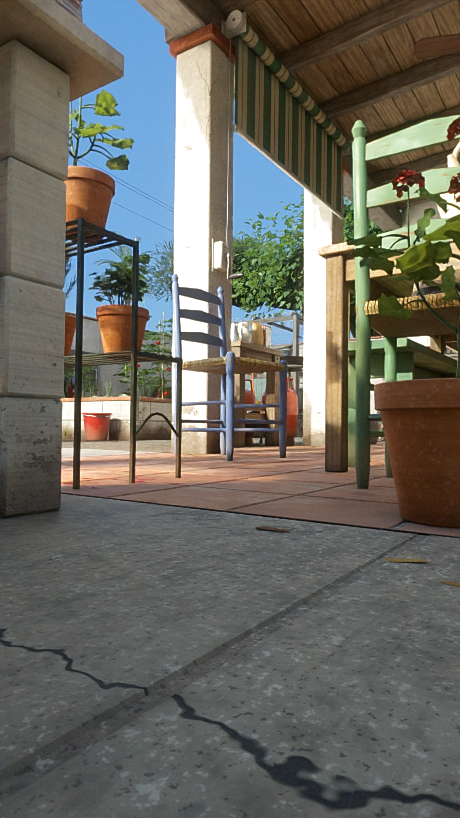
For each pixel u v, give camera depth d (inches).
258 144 129.37
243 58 125.48
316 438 171.63
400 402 32.48
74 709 11.11
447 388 30.68
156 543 26.94
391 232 51.15
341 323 71.89
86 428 210.99
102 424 210.77
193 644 14.49
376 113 172.16
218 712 11.05
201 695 11.75
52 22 33.44
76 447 49.34
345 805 8.37
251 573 21.60
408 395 32.02
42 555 24.20
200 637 14.98
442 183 48.59
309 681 12.44
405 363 77.75
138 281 62.04
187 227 119.72
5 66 34.62
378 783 8.89
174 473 67.31
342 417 71.57
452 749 9.86
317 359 172.37
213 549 25.76
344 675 12.76
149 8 112.90
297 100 147.00
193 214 118.92
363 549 26.11
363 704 11.43
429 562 23.64
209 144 117.41
